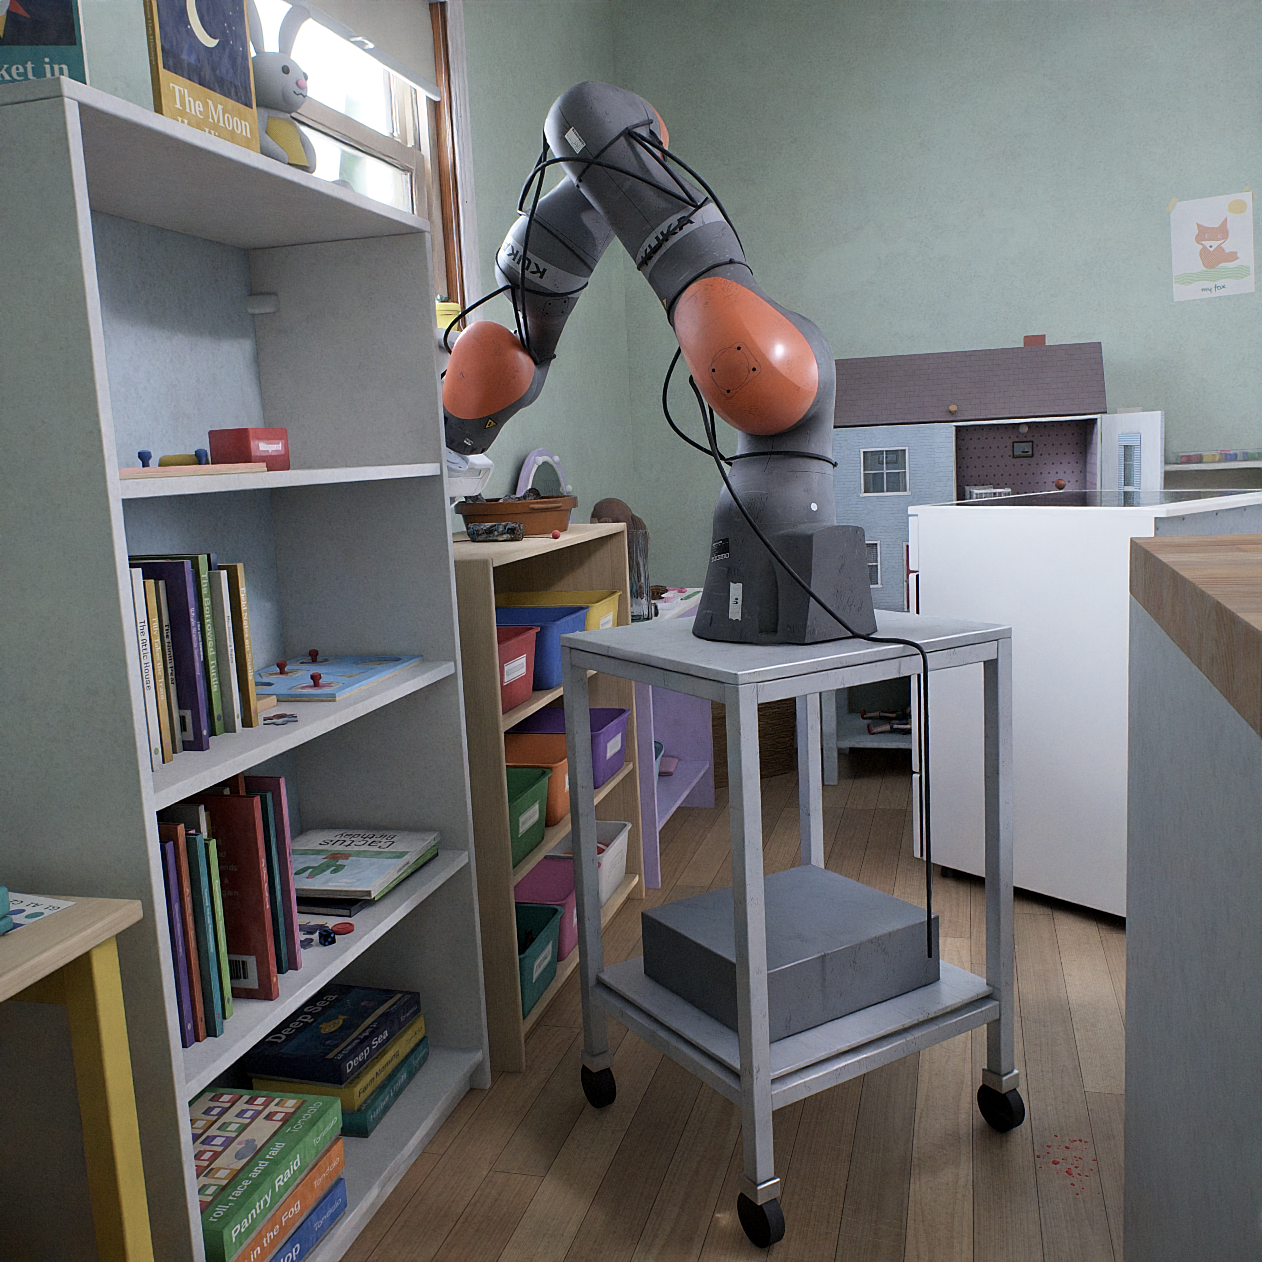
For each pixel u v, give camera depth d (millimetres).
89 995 1088
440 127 2648
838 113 3724
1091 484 3496
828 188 3765
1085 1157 1697
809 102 3741
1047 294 3651
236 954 1402
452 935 1932
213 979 1309
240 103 1455
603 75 3766
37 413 1114
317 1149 1482
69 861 1182
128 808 1155
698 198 1666
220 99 1415
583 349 3541
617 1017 1786
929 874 1586
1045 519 2441
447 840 1909
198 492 1244
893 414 3470
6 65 1207
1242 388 3555
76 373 1097
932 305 3739
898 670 1565
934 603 2682
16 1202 1267
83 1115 1110
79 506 1118
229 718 1426
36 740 1170
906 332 3771
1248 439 3571
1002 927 1718
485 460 2020
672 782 3205
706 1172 1707
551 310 1812
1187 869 598
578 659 1757
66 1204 1250
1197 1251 578
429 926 1941
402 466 1694
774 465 1668
